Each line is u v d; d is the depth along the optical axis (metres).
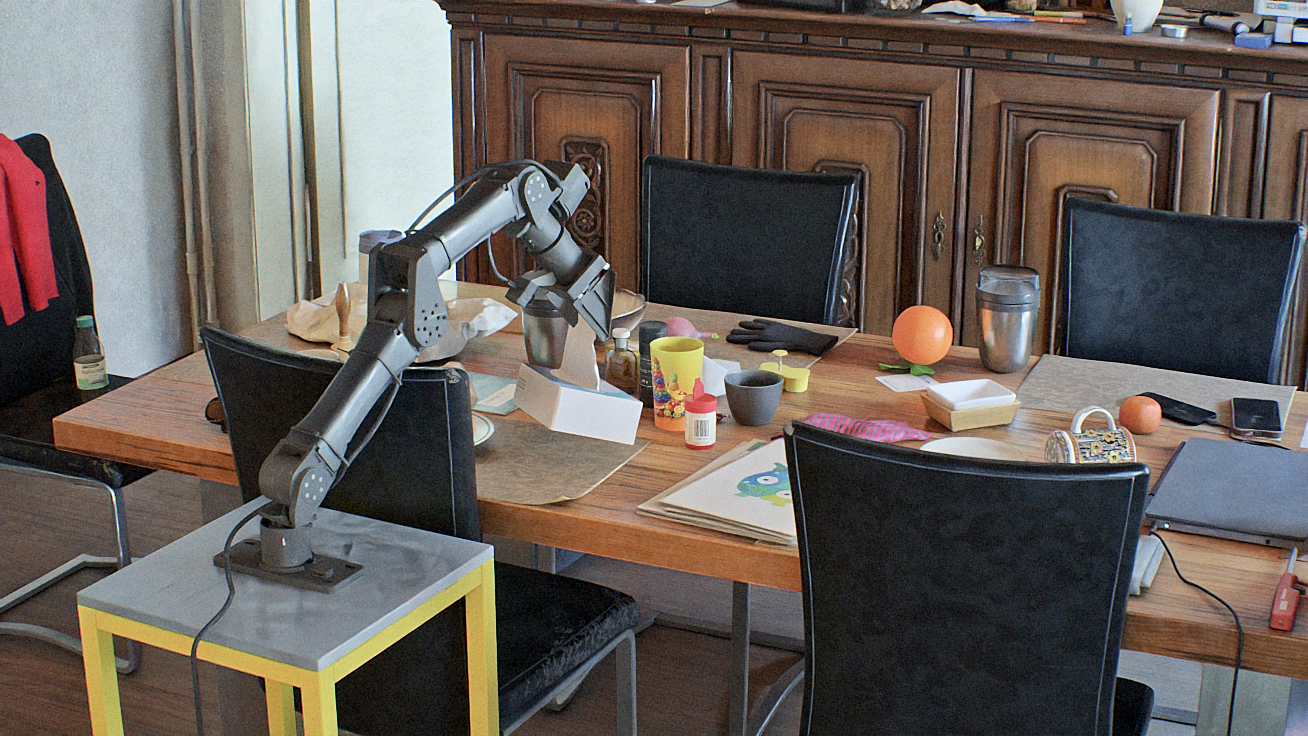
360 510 2.650
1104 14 4.127
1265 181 3.819
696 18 4.216
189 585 2.345
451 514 2.599
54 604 4.088
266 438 2.687
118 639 3.933
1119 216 3.424
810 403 3.042
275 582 2.358
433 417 2.532
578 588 3.068
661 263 3.781
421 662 2.700
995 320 3.146
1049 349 4.103
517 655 2.848
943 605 2.315
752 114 4.243
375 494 2.626
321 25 5.522
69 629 3.972
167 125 5.392
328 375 2.565
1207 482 2.660
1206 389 3.105
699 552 2.537
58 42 4.923
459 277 4.688
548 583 3.083
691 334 3.218
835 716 2.441
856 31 4.076
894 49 4.059
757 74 4.212
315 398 2.595
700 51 4.264
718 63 4.261
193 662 2.205
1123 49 3.845
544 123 4.468
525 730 3.593
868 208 4.196
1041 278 4.076
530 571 3.136
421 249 2.449
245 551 2.422
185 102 5.377
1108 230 3.431
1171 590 2.365
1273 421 2.927
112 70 5.139
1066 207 3.452
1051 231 4.038
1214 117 3.825
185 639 2.251
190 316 5.609
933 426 2.941
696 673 3.820
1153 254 3.406
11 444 3.730
